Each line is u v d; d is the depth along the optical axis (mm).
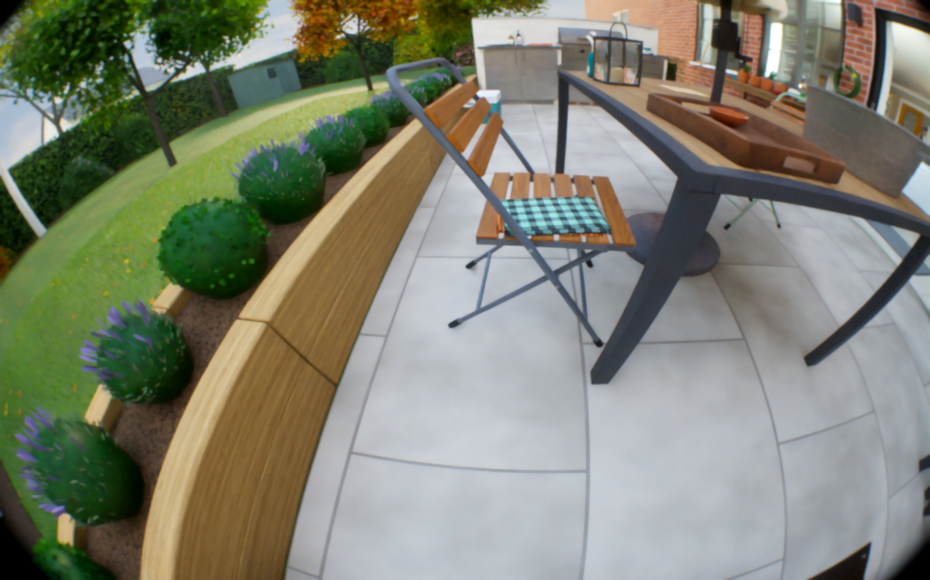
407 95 448
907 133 184
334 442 766
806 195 306
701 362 860
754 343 874
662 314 1025
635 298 571
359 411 843
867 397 565
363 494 648
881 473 308
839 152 385
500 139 2471
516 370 922
